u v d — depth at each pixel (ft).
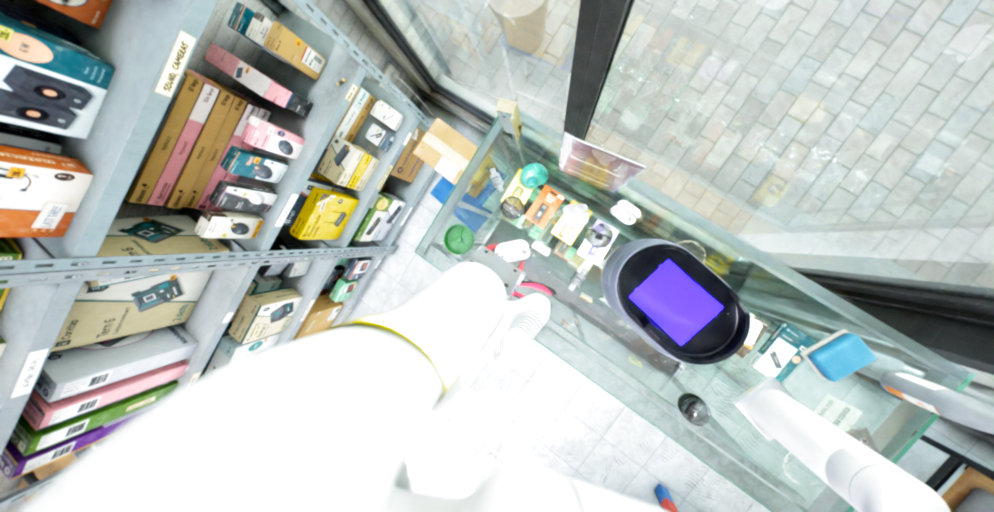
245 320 3.581
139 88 1.644
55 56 1.484
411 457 5.494
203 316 3.018
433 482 5.410
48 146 1.713
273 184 2.853
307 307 4.142
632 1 1.295
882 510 1.002
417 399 0.263
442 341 0.379
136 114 1.649
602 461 4.841
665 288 1.557
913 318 2.045
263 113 2.793
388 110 3.800
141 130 1.693
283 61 2.808
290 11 2.818
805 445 1.314
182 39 1.625
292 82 2.812
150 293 2.598
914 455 4.053
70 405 2.294
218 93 2.425
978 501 3.337
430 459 5.422
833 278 2.555
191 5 1.582
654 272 1.567
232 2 2.535
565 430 4.955
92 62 1.592
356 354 0.273
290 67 2.816
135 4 1.650
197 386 0.194
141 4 1.642
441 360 0.341
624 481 4.775
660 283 1.562
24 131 1.664
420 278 5.461
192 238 2.778
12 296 1.849
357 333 0.323
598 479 4.853
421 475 5.456
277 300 3.773
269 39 2.317
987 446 3.905
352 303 5.290
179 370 2.991
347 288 5.028
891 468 1.079
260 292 3.733
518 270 1.045
